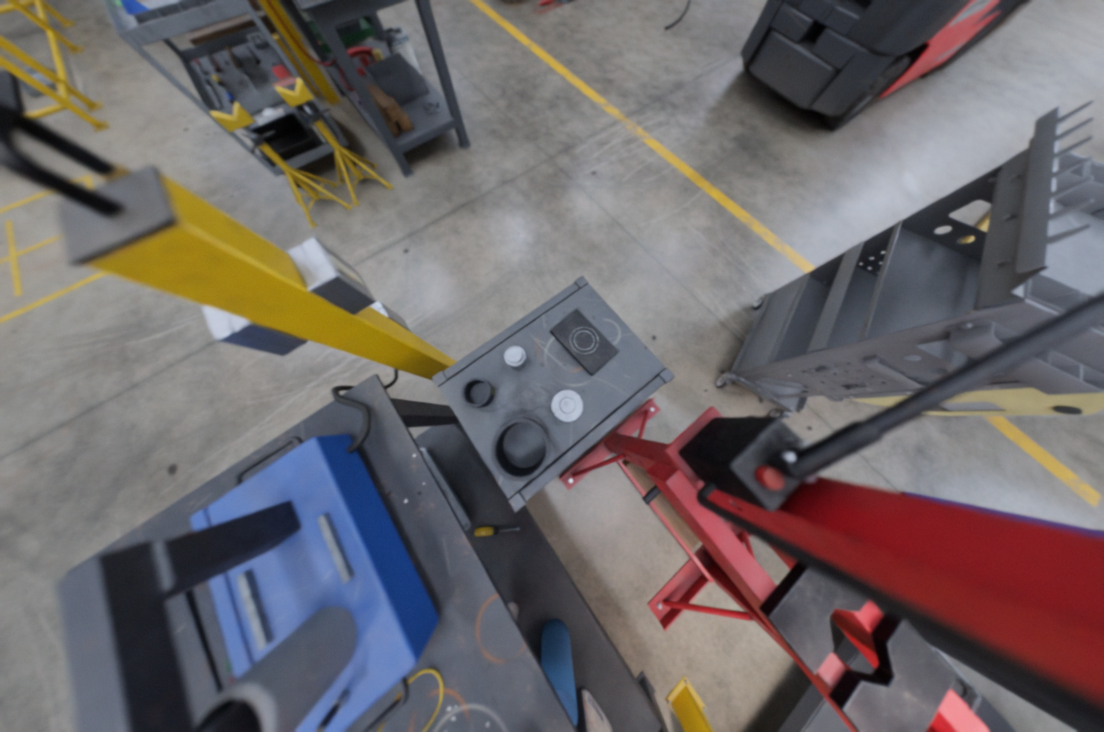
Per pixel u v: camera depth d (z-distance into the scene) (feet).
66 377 4.949
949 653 2.919
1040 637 0.557
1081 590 0.522
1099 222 2.258
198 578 1.058
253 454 1.906
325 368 5.036
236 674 1.266
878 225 6.220
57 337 5.200
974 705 2.982
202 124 7.172
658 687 3.637
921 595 0.757
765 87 7.840
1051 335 0.795
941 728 1.576
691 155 6.917
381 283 5.635
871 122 7.376
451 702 1.499
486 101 7.554
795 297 4.263
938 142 7.136
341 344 1.802
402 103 6.357
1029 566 0.586
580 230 6.117
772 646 3.783
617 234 6.087
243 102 4.819
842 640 3.809
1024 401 2.304
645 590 3.979
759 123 7.332
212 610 1.551
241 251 1.066
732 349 5.212
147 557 0.964
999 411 2.497
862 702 1.431
